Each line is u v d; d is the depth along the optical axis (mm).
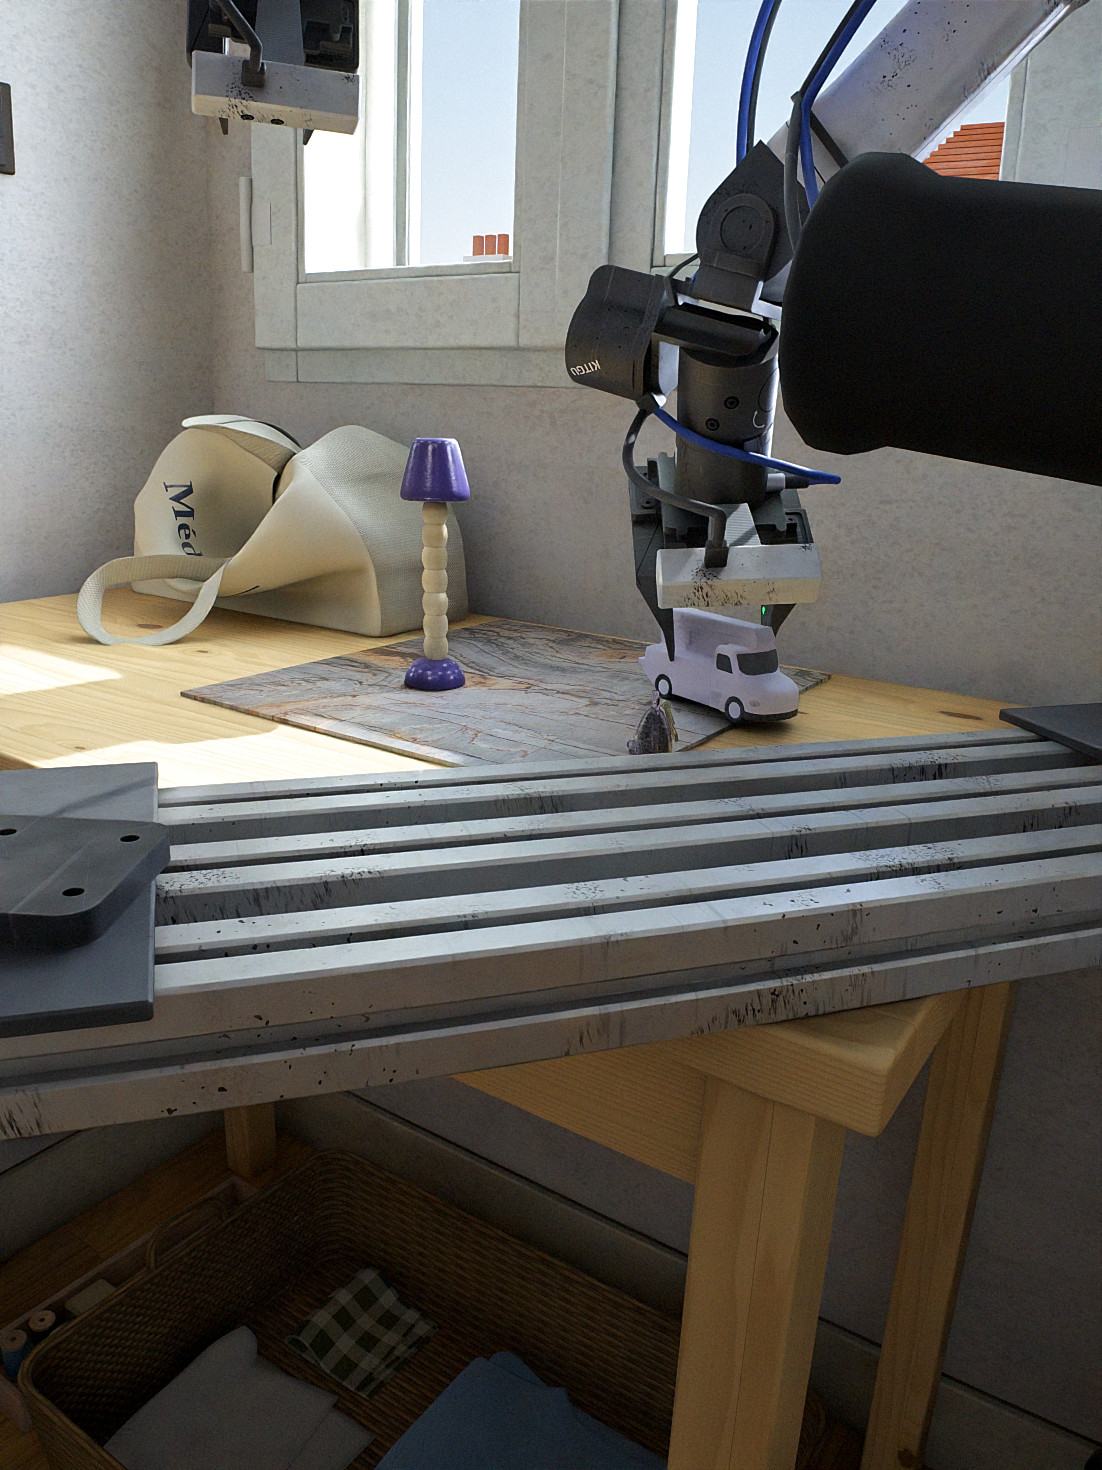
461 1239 1118
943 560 826
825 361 120
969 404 116
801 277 118
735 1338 429
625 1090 449
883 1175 965
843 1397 1025
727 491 648
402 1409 1026
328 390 1133
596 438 970
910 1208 839
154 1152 1347
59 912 289
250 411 1203
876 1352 995
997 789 473
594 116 843
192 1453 961
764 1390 427
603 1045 335
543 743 638
